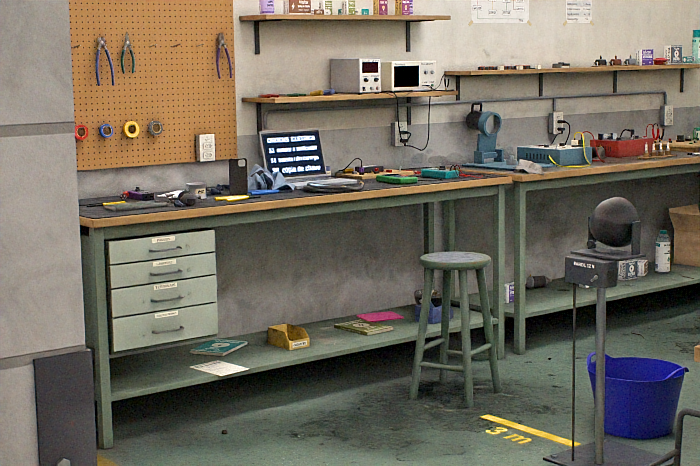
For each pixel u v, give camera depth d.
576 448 4.520
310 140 5.641
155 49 5.221
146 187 5.286
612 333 6.376
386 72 5.844
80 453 1.113
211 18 5.371
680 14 7.344
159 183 5.322
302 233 5.815
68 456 1.106
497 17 6.436
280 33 5.622
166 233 5.089
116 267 4.566
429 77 5.958
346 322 5.745
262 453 4.555
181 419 4.997
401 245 6.198
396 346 6.173
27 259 1.067
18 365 1.072
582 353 5.968
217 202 4.899
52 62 1.062
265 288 5.719
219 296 5.570
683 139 7.090
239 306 5.641
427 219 6.176
